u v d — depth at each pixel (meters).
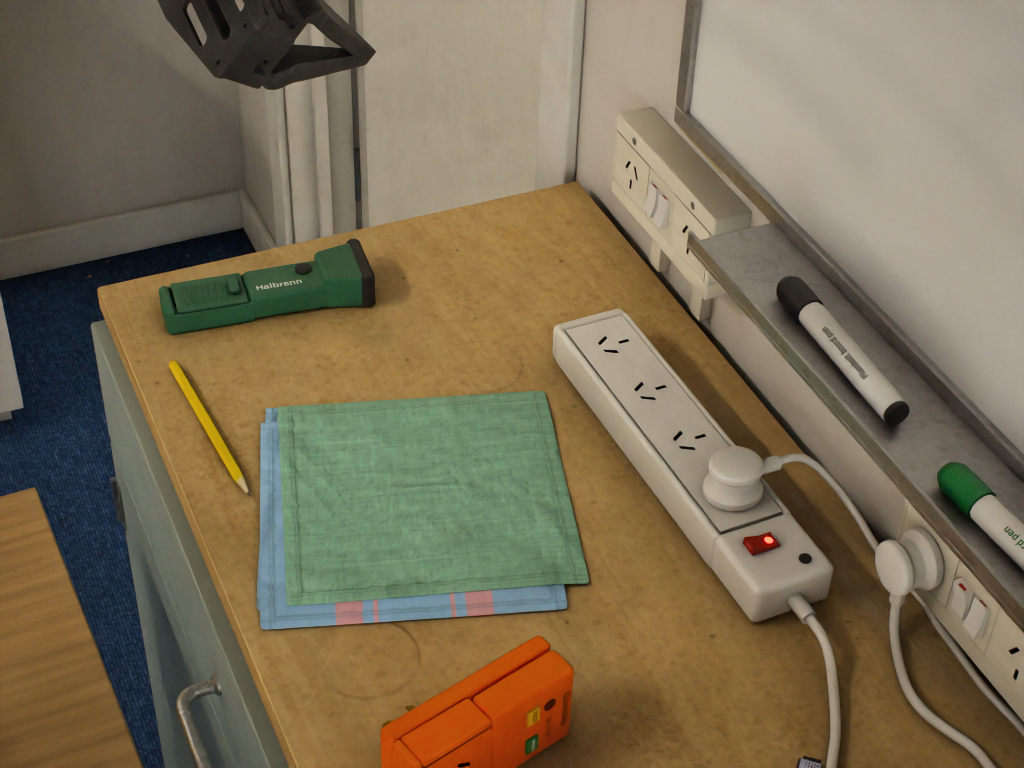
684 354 1.312
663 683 1.059
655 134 1.317
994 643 1.024
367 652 1.072
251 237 2.848
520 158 2.611
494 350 1.309
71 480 2.408
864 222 1.084
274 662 1.063
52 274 2.780
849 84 1.062
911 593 1.125
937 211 1.007
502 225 1.439
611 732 1.029
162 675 1.515
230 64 0.824
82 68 2.606
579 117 1.490
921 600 1.113
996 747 1.029
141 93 2.673
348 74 2.464
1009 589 0.905
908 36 0.992
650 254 1.396
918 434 1.014
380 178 2.544
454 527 1.154
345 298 1.337
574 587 1.120
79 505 2.370
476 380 1.280
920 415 1.028
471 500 1.175
